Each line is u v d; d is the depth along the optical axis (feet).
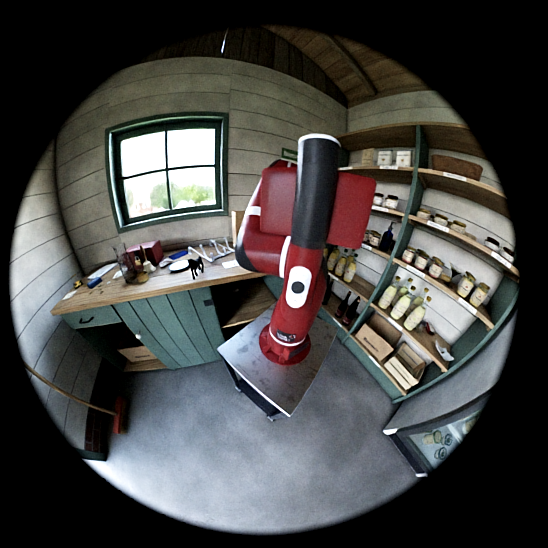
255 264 1.259
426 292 1.846
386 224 2.801
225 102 1.511
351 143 2.406
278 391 1.073
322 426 1.911
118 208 1.881
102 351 1.716
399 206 2.294
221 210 3.062
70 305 0.920
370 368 2.881
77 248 1.568
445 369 0.949
